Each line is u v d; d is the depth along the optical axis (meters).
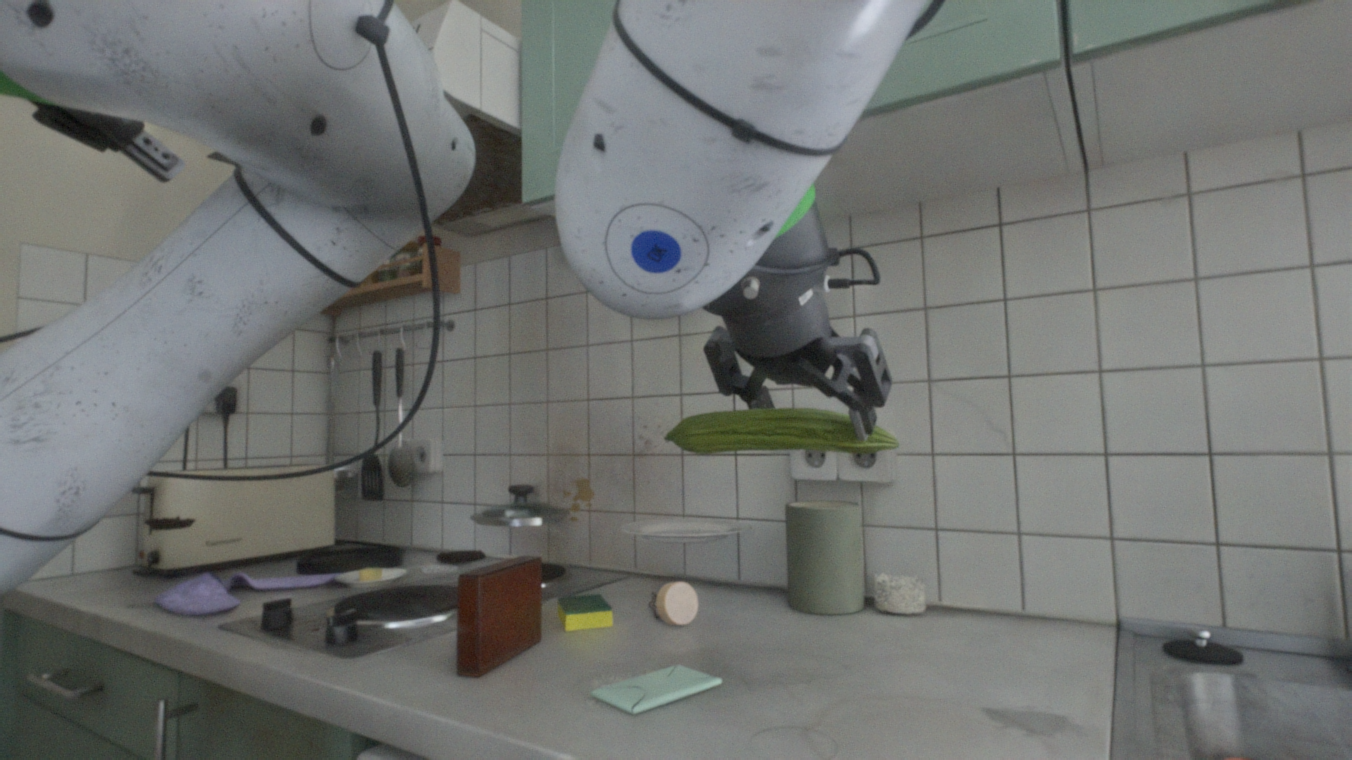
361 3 0.324
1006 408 0.914
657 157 0.263
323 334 1.732
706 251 0.289
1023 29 0.631
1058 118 0.727
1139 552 0.828
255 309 0.465
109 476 0.476
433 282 0.406
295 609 0.980
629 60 0.256
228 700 0.828
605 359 1.278
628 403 1.244
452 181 0.487
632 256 0.291
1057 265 0.891
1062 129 0.755
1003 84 0.656
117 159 1.403
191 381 0.474
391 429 1.603
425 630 0.859
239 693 0.816
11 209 1.263
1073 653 0.735
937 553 0.950
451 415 1.496
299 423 1.669
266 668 0.751
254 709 0.796
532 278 1.389
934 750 0.520
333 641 0.806
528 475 1.365
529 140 0.961
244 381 1.571
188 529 1.268
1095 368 0.862
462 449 1.471
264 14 0.279
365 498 1.555
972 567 0.925
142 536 1.392
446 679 0.695
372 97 0.352
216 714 0.841
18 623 1.222
